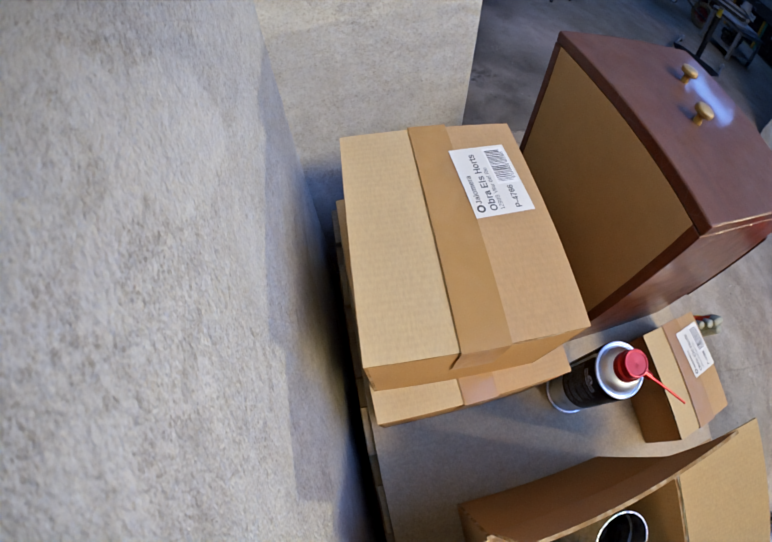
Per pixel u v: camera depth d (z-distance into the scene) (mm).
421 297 328
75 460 71
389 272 339
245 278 280
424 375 378
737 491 295
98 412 89
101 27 100
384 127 714
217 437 170
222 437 176
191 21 201
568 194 555
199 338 180
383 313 320
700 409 499
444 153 403
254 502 188
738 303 1181
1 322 56
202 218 211
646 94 376
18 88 60
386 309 321
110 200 116
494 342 304
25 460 51
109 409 95
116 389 102
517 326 312
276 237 419
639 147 366
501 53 1941
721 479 318
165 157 167
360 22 492
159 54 157
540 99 562
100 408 90
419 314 320
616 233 451
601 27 2269
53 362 74
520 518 383
